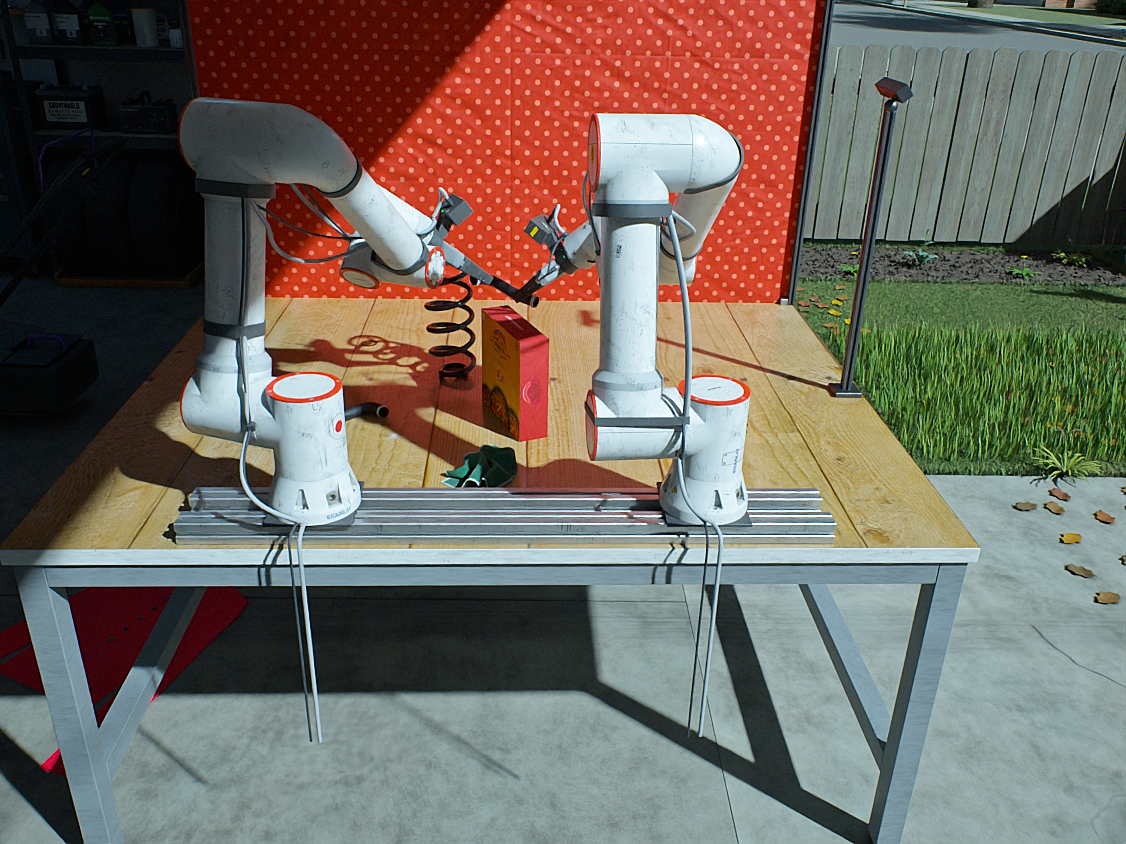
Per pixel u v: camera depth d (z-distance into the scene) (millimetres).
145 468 1796
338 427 1533
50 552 1552
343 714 2265
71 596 2635
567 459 1873
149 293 4929
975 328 4792
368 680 2373
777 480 1820
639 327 1488
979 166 5905
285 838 1947
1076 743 2245
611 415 1510
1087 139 5850
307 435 1500
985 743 2237
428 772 2113
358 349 2355
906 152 5860
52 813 1987
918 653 1736
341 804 2028
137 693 1991
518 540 1596
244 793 2047
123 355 4185
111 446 1870
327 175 1453
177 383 2145
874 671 2454
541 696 2338
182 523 1555
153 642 2137
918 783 2123
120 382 3929
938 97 5727
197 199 5234
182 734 2194
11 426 3550
